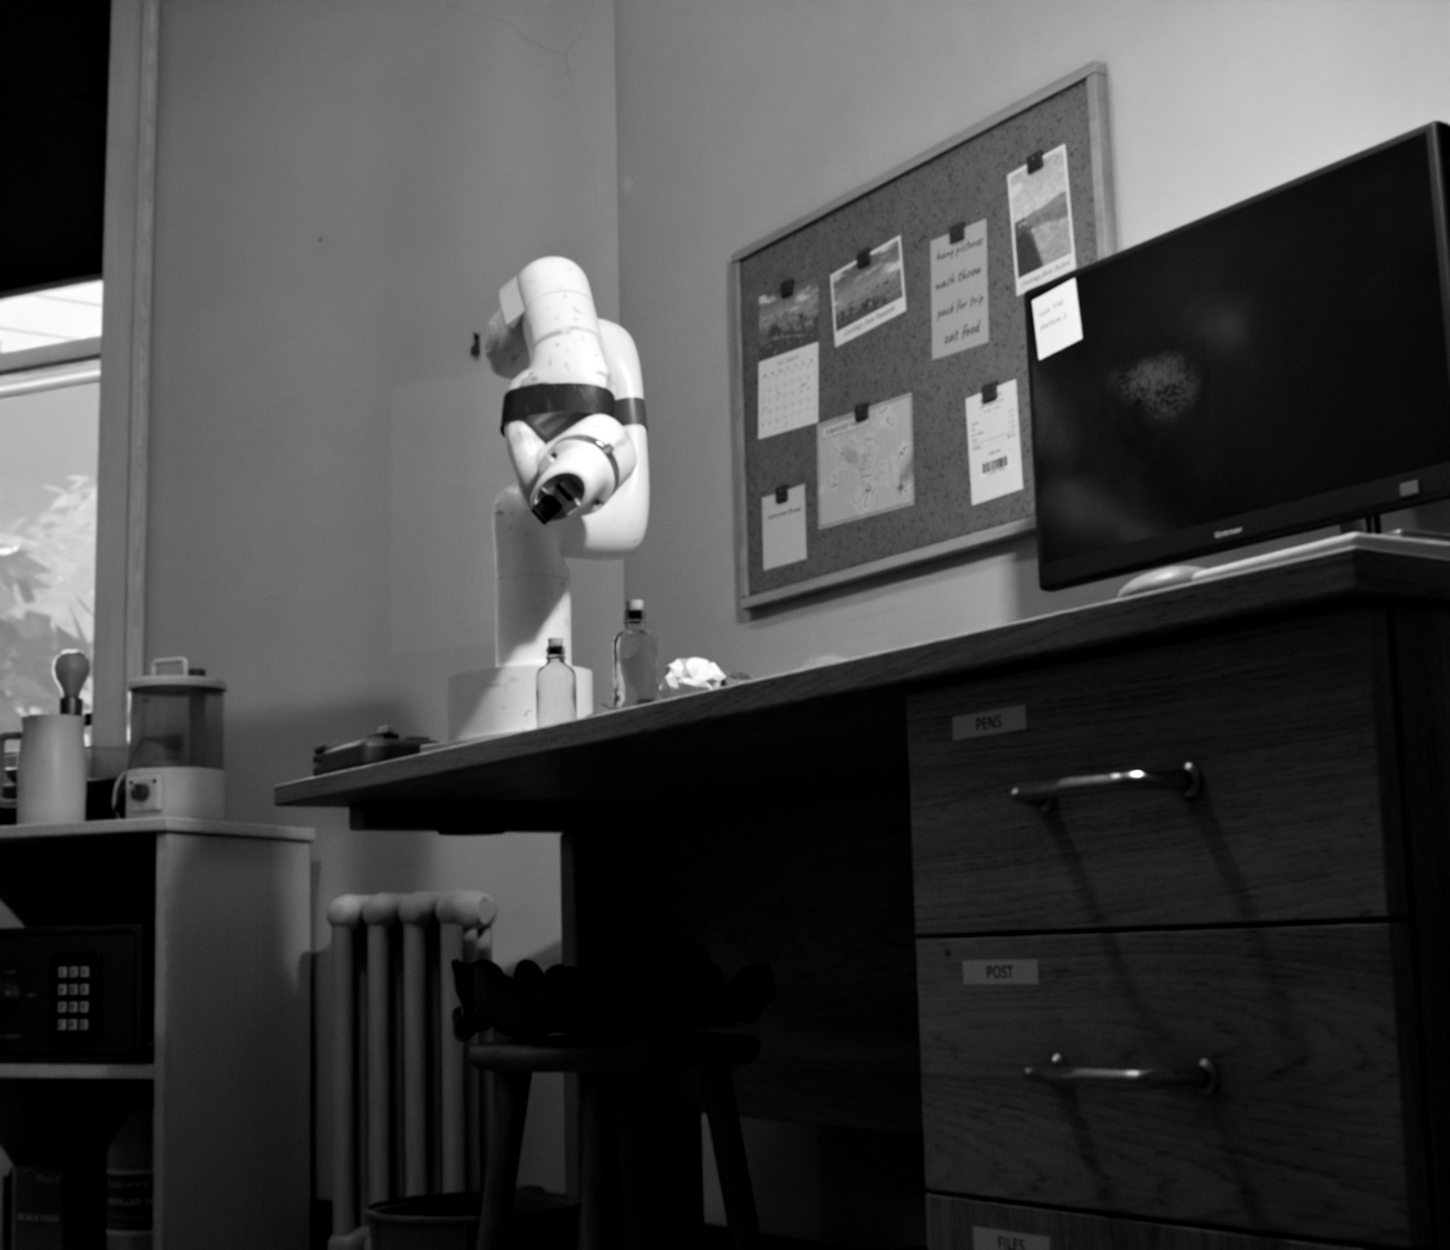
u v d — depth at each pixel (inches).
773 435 108.87
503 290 85.75
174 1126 112.25
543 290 83.99
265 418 134.17
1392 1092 42.12
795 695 59.84
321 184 135.02
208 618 133.76
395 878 125.64
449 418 128.64
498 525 85.34
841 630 103.54
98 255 142.31
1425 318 63.21
